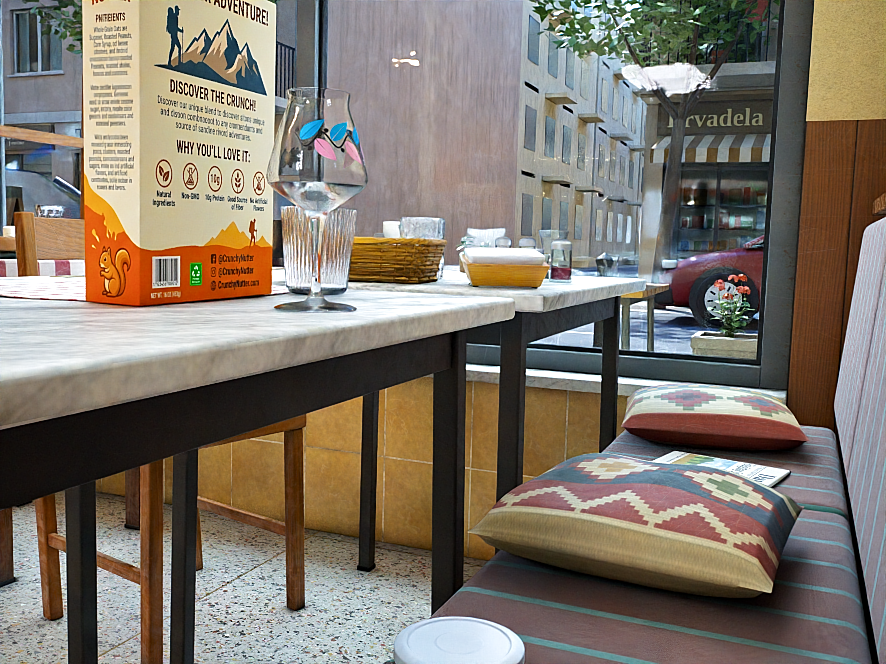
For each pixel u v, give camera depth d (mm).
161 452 552
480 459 2229
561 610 853
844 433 1372
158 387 469
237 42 846
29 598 1936
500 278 1271
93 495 1273
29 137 1999
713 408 1546
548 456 2157
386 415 2325
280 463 2471
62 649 1702
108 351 460
